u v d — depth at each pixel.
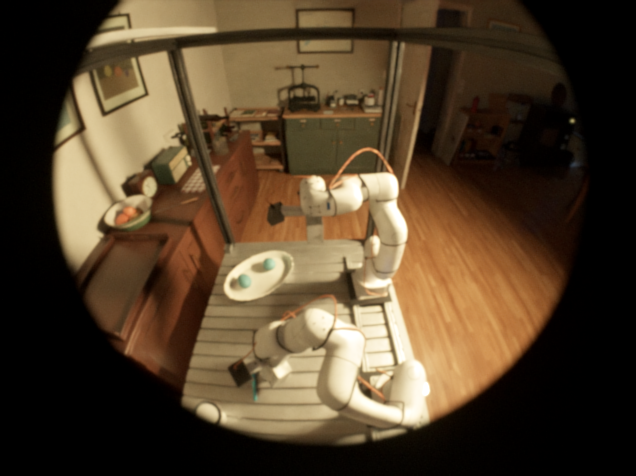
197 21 2.083
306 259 1.152
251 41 0.704
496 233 2.206
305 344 0.477
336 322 0.494
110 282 0.848
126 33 0.330
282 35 0.707
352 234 2.257
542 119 2.854
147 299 0.812
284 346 0.528
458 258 1.980
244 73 2.878
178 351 0.950
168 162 1.408
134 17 1.238
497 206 2.560
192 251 1.177
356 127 2.770
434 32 0.464
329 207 0.624
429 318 1.550
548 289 1.614
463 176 3.115
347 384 0.409
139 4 1.255
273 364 0.621
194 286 1.143
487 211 2.493
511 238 2.137
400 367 0.519
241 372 0.573
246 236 2.246
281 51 2.754
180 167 1.540
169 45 0.669
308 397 0.671
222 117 2.023
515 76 2.915
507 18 2.504
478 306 1.592
